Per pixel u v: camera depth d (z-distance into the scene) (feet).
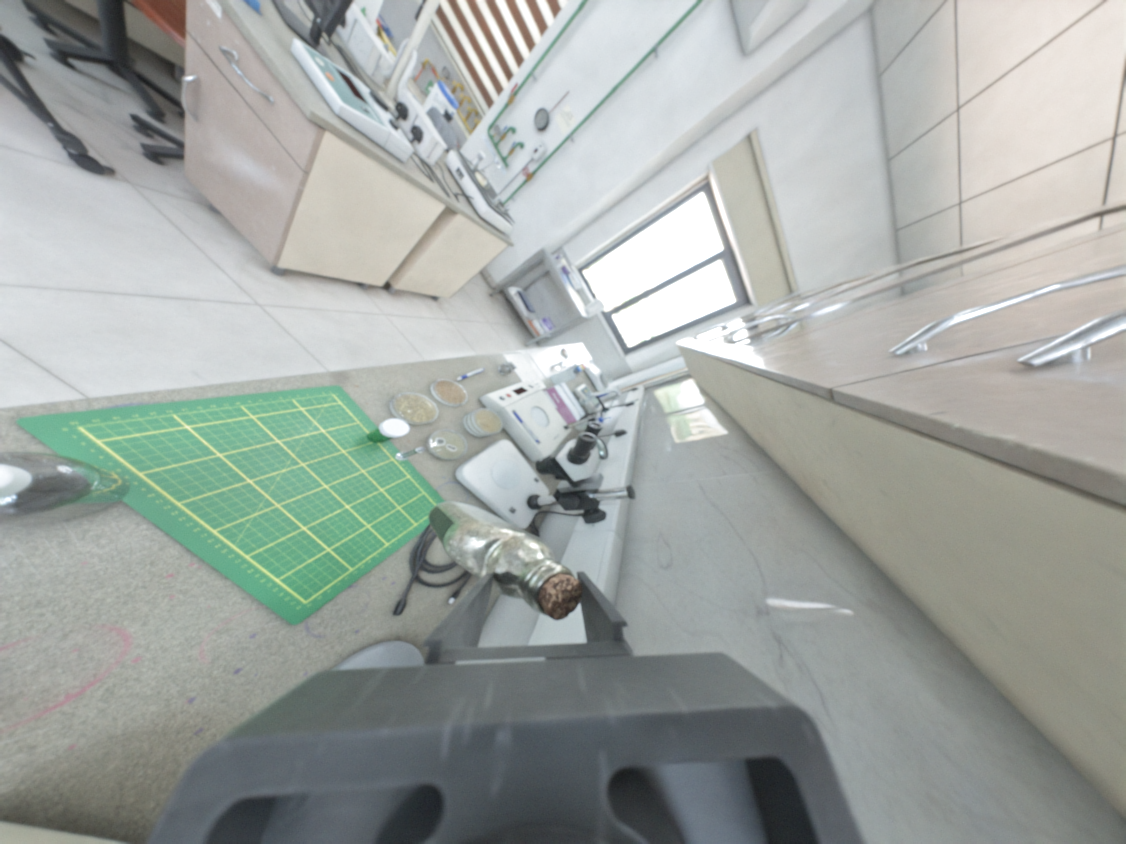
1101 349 0.431
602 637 0.265
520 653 0.206
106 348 2.347
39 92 2.642
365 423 1.336
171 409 0.854
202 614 0.755
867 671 0.720
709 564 1.216
